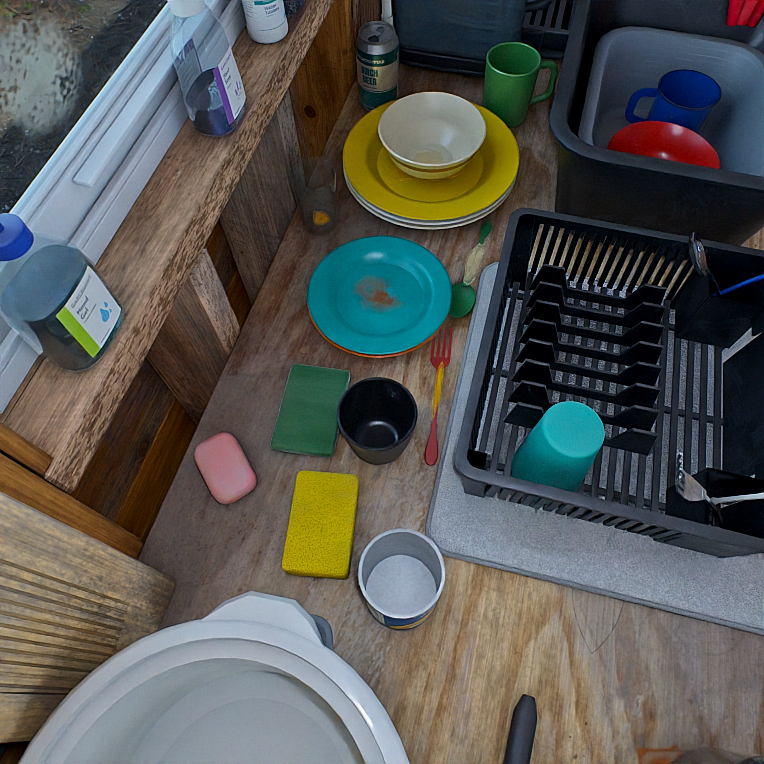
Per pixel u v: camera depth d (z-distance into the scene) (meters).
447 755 0.555
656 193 0.716
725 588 0.615
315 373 0.737
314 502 0.646
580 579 0.622
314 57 0.991
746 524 0.596
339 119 0.973
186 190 0.618
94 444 0.524
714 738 0.557
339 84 1.023
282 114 0.761
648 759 0.551
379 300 0.787
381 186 0.852
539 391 0.664
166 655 0.451
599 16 0.887
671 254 0.712
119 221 0.592
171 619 0.615
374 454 0.626
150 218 0.601
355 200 0.887
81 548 0.462
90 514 0.543
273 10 0.699
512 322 0.774
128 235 0.590
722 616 0.602
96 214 0.558
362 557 0.532
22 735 0.438
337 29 0.938
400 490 0.676
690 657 0.590
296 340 0.773
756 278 0.679
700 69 0.887
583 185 0.740
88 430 0.511
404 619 0.520
